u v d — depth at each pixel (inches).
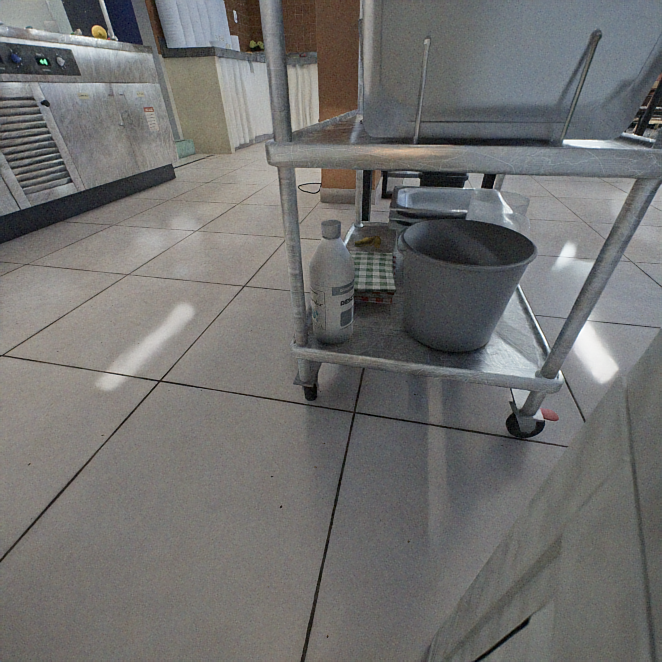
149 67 91.51
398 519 22.91
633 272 52.41
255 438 28.32
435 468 25.94
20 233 67.89
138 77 88.36
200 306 45.53
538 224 70.76
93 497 24.36
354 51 66.85
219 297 47.43
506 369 23.62
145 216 77.87
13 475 25.81
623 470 4.61
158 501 24.08
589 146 17.83
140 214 79.15
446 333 23.96
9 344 39.13
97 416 30.39
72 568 20.76
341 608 19.04
